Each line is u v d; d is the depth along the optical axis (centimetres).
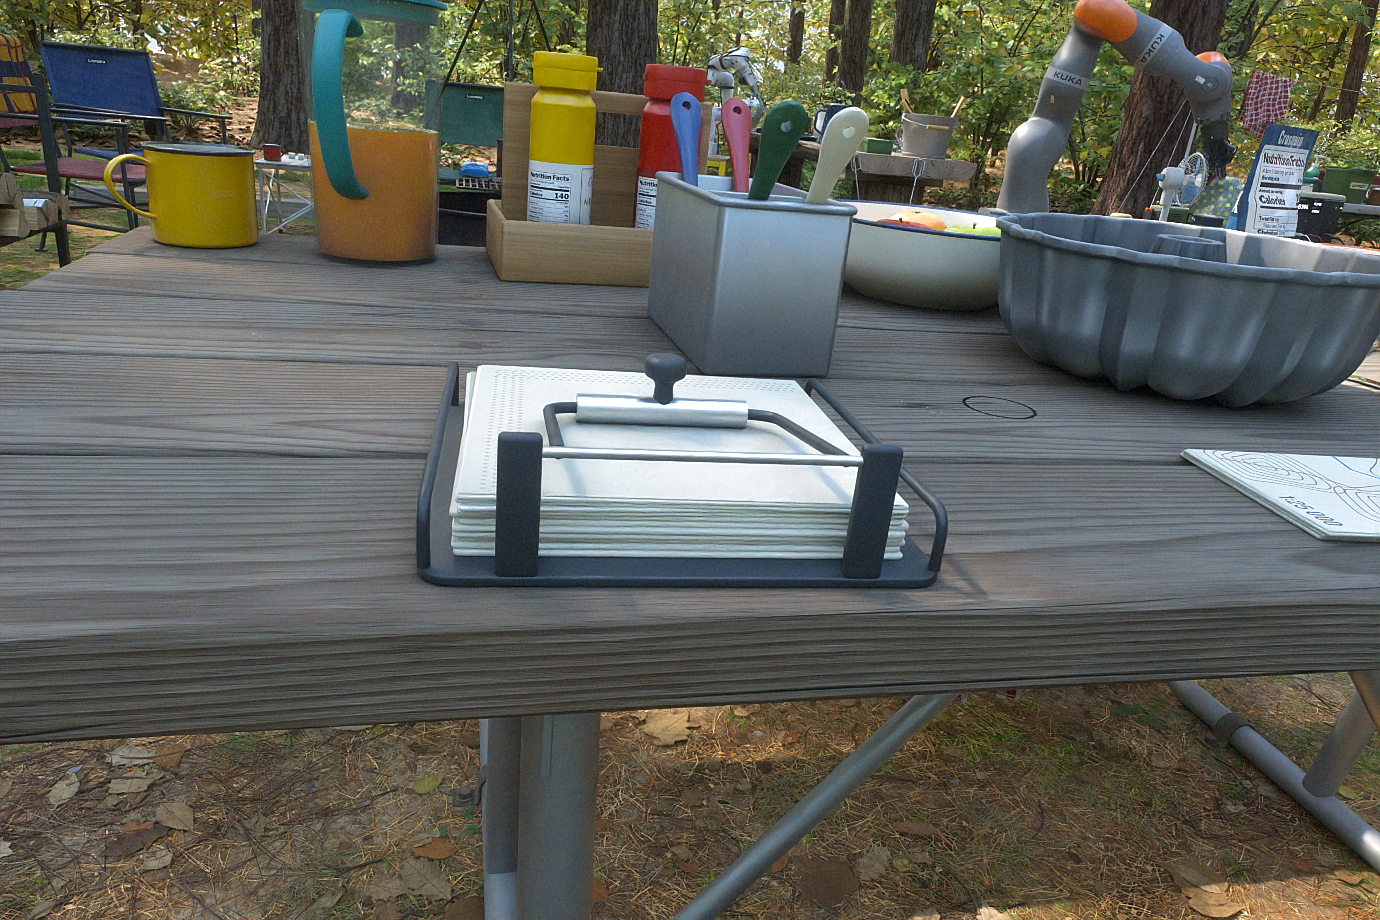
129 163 436.4
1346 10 996.9
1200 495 45.6
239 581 29.6
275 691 28.1
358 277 74.7
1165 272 56.7
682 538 33.0
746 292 55.8
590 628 29.7
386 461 39.9
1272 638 36.5
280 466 38.4
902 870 122.2
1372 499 45.9
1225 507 44.4
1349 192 492.5
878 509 32.1
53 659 26.3
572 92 76.2
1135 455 50.6
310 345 55.3
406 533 33.8
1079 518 41.3
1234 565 38.2
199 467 37.5
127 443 39.1
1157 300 57.5
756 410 40.3
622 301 75.7
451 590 30.4
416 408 46.6
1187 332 57.1
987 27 1325.6
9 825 115.1
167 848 114.2
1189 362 57.8
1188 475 48.3
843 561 33.0
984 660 33.7
